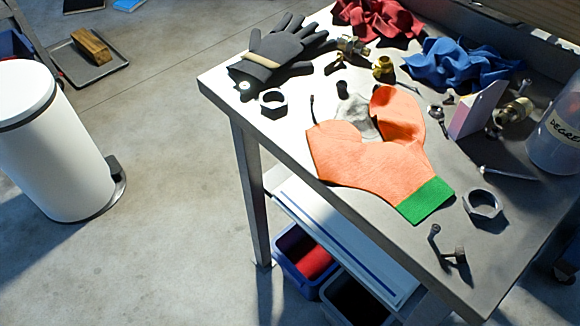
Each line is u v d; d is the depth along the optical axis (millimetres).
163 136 1885
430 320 681
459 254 516
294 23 838
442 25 877
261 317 1357
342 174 621
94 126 1931
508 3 762
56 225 1589
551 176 619
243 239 1543
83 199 1517
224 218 1602
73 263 1487
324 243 972
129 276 1453
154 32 2424
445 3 843
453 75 763
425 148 657
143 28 2452
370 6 869
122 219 1604
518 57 789
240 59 810
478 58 739
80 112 1993
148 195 1675
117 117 1968
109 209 1634
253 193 1067
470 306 495
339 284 1251
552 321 1340
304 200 1038
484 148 656
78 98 2058
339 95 740
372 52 821
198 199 1661
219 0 2649
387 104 718
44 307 1385
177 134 1893
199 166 1770
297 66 772
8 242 1544
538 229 561
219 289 1420
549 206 585
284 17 855
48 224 1592
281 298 1397
